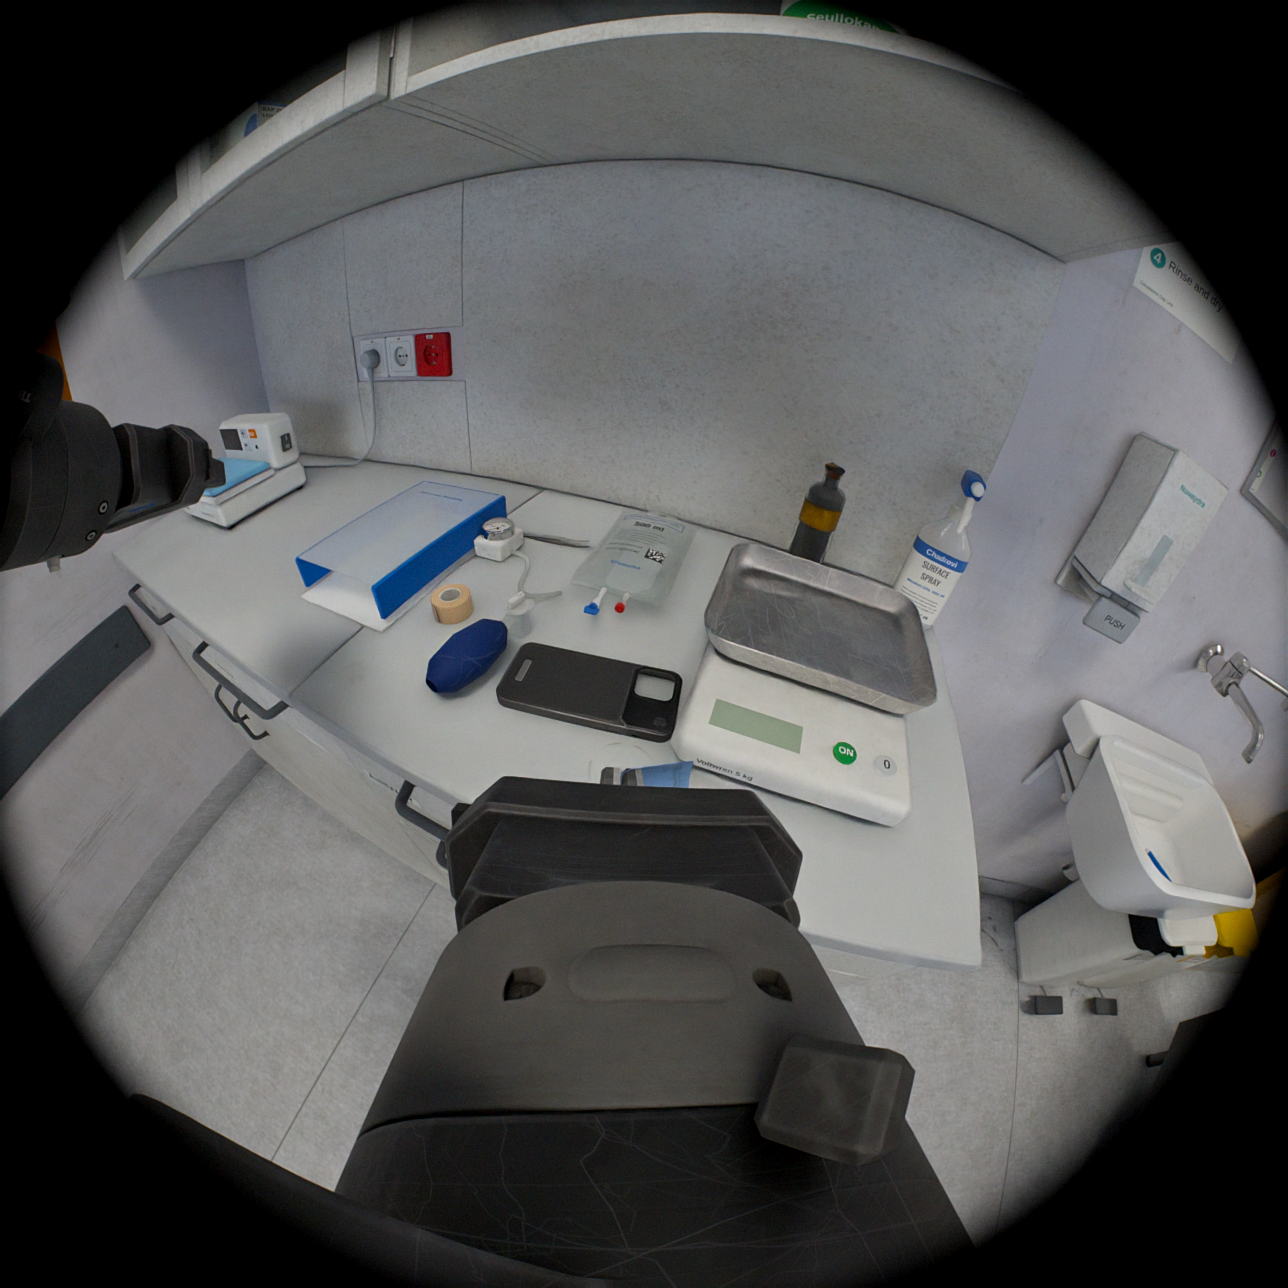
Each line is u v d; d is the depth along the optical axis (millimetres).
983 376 396
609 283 487
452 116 214
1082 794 521
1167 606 425
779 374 505
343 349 665
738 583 492
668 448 632
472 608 481
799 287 419
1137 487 328
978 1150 509
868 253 359
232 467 604
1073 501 433
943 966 254
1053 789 752
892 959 267
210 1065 490
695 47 126
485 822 124
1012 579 548
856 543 620
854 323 425
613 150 330
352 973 799
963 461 477
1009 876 1008
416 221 463
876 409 486
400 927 919
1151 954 506
